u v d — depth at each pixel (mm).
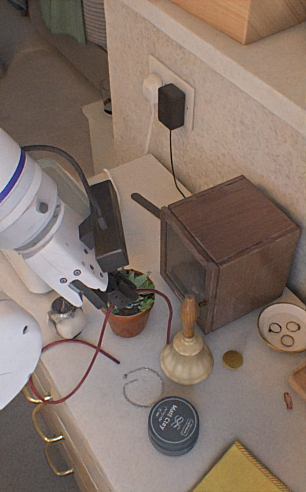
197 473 709
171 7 576
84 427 749
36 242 562
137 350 832
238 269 761
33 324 409
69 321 813
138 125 1198
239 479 698
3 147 504
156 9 578
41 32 3182
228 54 511
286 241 781
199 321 843
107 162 1832
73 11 2559
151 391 786
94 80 2804
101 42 2479
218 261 740
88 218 608
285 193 846
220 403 775
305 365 802
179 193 1076
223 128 919
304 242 855
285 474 710
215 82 885
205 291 777
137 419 758
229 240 765
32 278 857
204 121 961
